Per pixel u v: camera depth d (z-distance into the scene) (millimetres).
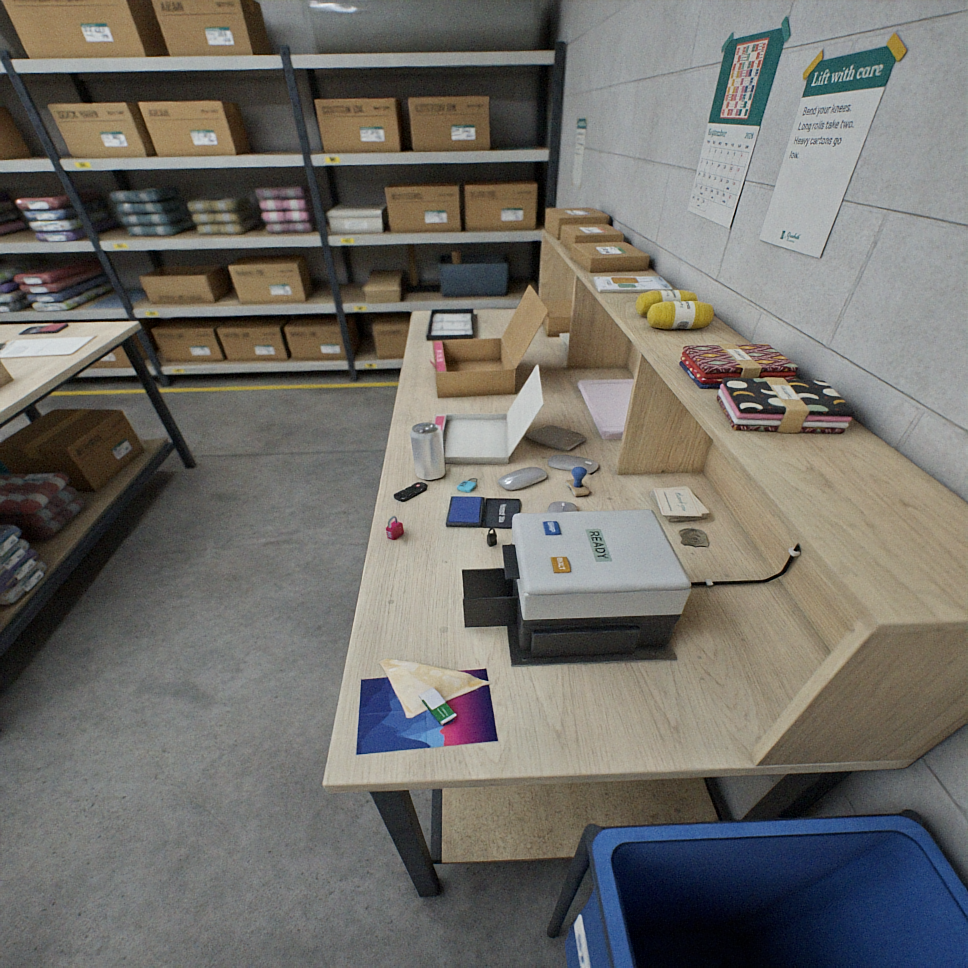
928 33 648
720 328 1146
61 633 1948
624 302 1317
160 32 2820
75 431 2308
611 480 1276
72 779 1512
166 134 2832
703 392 883
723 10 1119
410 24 2618
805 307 905
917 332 686
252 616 2000
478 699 799
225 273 3640
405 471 1323
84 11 2509
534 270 3843
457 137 2889
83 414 2442
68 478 2301
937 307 655
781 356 902
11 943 1210
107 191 3443
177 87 3094
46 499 2042
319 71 3034
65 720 1662
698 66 1244
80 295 3512
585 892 1272
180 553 2301
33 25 2527
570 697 800
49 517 2070
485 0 2572
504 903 1257
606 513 892
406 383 1765
